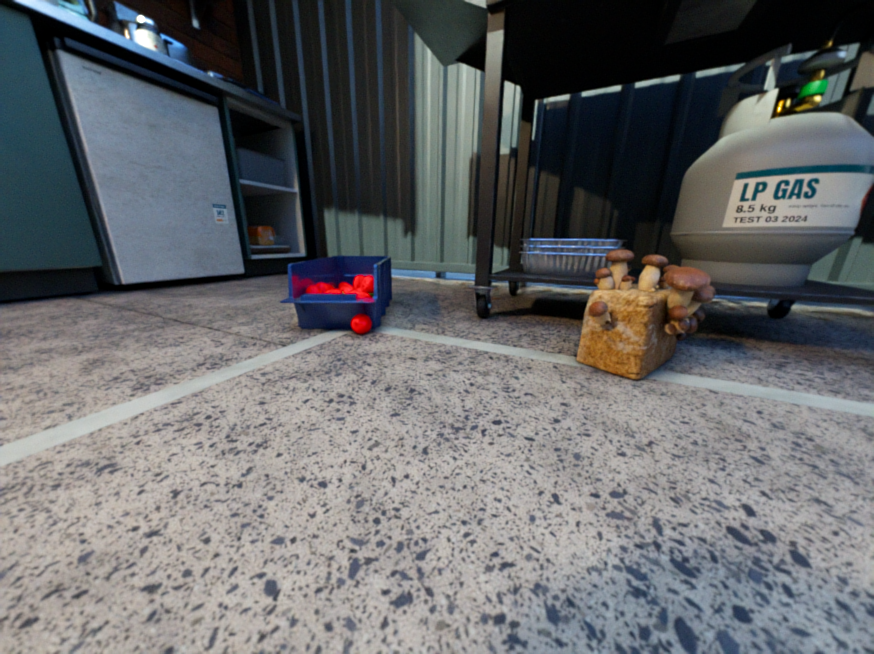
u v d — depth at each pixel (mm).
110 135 1112
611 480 290
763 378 516
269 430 359
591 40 761
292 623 179
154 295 1174
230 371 514
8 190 930
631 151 1228
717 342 702
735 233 650
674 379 506
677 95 1125
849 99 628
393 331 750
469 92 1436
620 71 897
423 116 1556
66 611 183
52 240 1020
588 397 444
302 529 237
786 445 344
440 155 1546
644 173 1227
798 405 430
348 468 301
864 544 231
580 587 200
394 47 1534
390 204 1767
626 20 691
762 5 557
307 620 181
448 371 526
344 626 178
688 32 636
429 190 1642
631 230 1292
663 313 499
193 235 1389
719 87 1076
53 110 986
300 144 1943
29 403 410
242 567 209
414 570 209
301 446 332
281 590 196
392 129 1647
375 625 179
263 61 1908
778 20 684
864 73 596
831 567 214
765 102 623
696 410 413
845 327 844
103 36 1035
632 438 353
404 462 310
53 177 1004
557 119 1311
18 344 631
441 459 315
